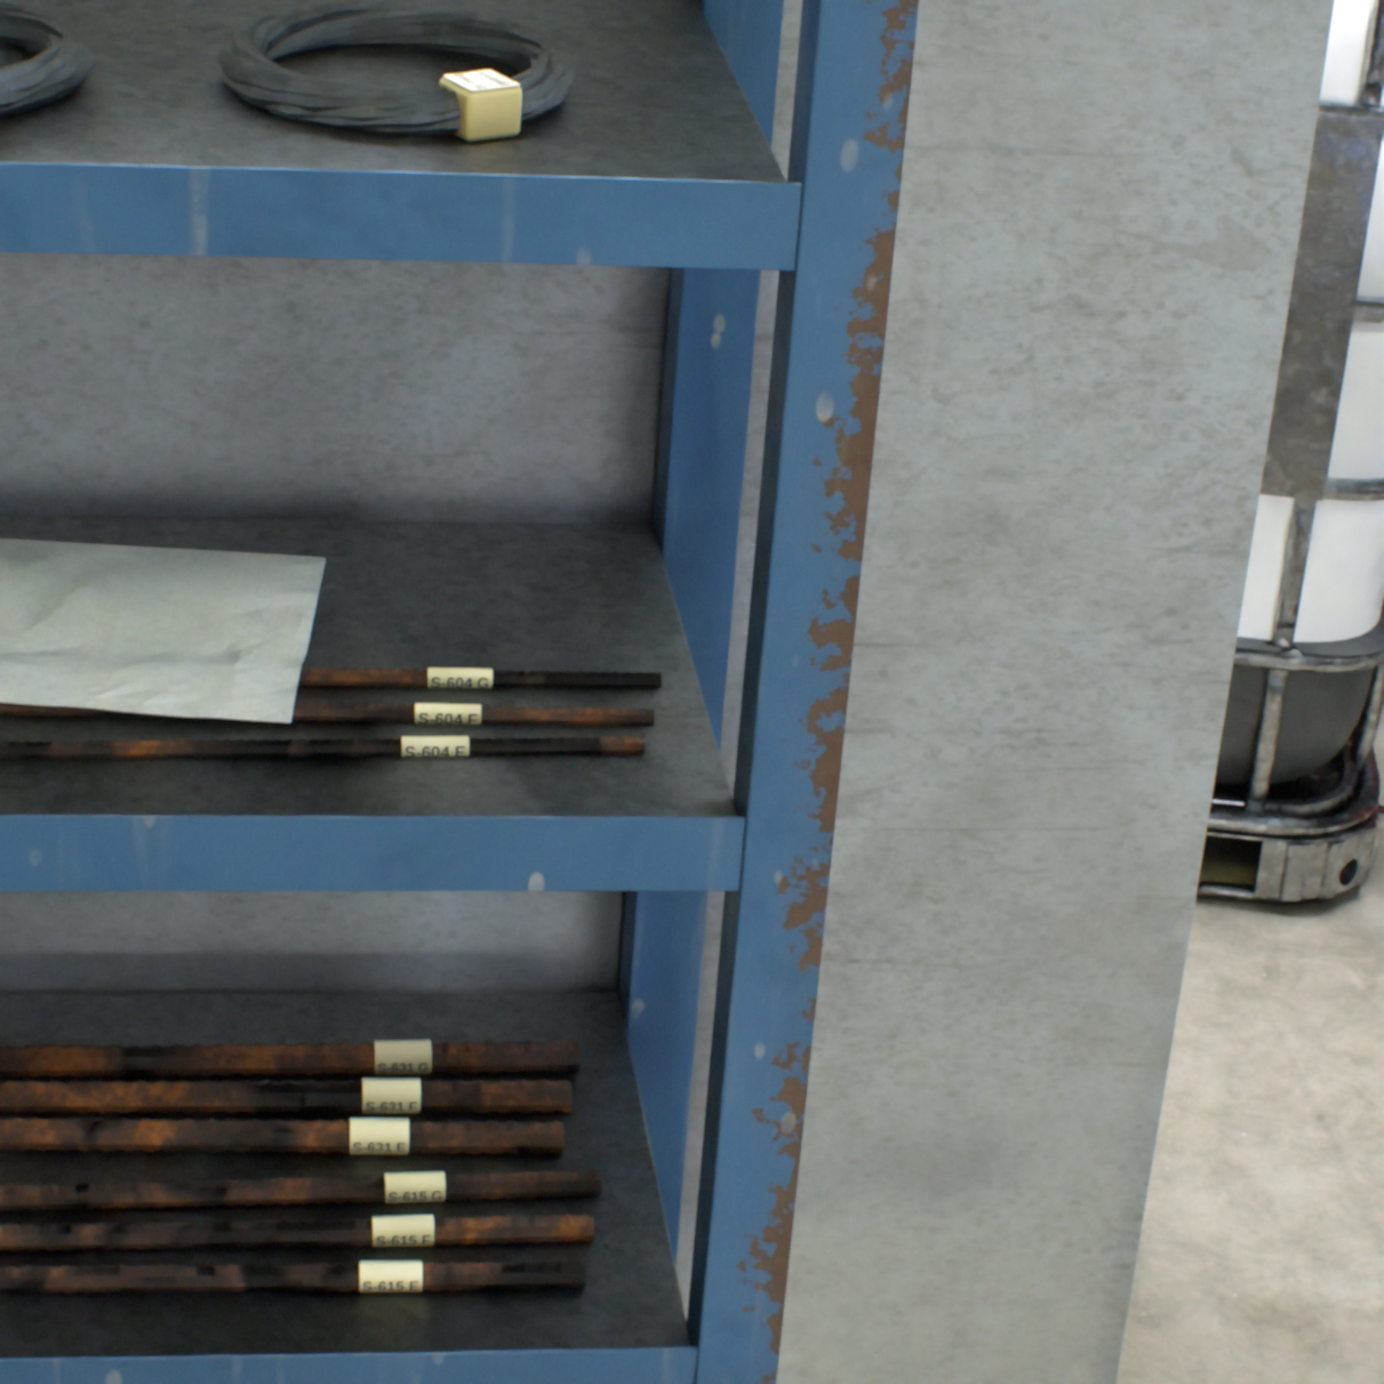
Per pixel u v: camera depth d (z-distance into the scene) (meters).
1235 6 2.125
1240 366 2.240
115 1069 2.206
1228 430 2.260
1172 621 2.321
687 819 1.819
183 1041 2.261
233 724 1.903
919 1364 2.587
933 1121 2.485
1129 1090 2.496
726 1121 1.909
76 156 1.659
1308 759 3.852
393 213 1.643
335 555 2.121
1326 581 3.732
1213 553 2.301
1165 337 2.223
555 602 2.082
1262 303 2.221
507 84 1.725
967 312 2.196
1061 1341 2.596
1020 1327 2.584
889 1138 2.486
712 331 2.098
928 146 2.141
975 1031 2.453
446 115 1.717
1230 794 3.928
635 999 2.313
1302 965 3.777
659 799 1.860
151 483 2.175
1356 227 3.505
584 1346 1.996
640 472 2.217
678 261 1.674
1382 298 3.558
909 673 2.312
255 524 2.155
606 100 1.811
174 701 1.899
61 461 2.160
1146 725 2.356
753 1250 1.953
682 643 2.042
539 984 2.386
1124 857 2.403
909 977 2.424
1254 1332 3.150
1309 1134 3.465
